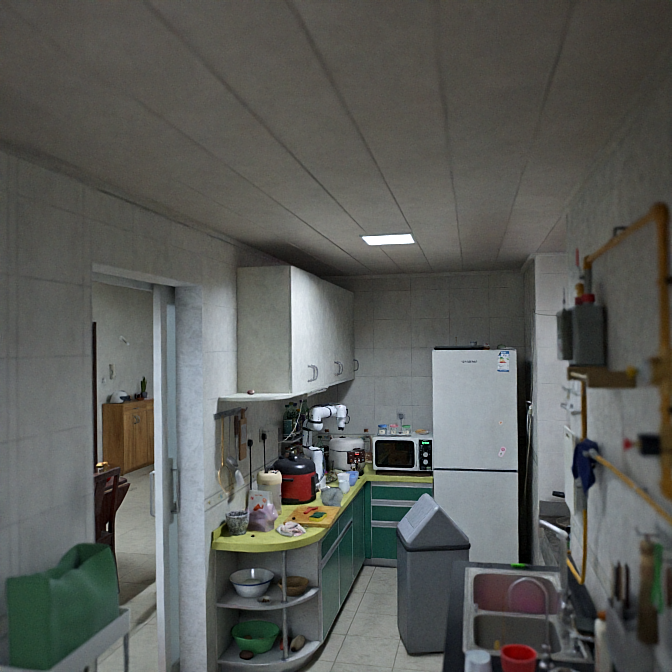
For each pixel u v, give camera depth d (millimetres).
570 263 2721
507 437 4501
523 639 2283
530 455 4734
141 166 2076
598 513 2173
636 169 1613
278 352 3564
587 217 2310
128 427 8540
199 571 3138
